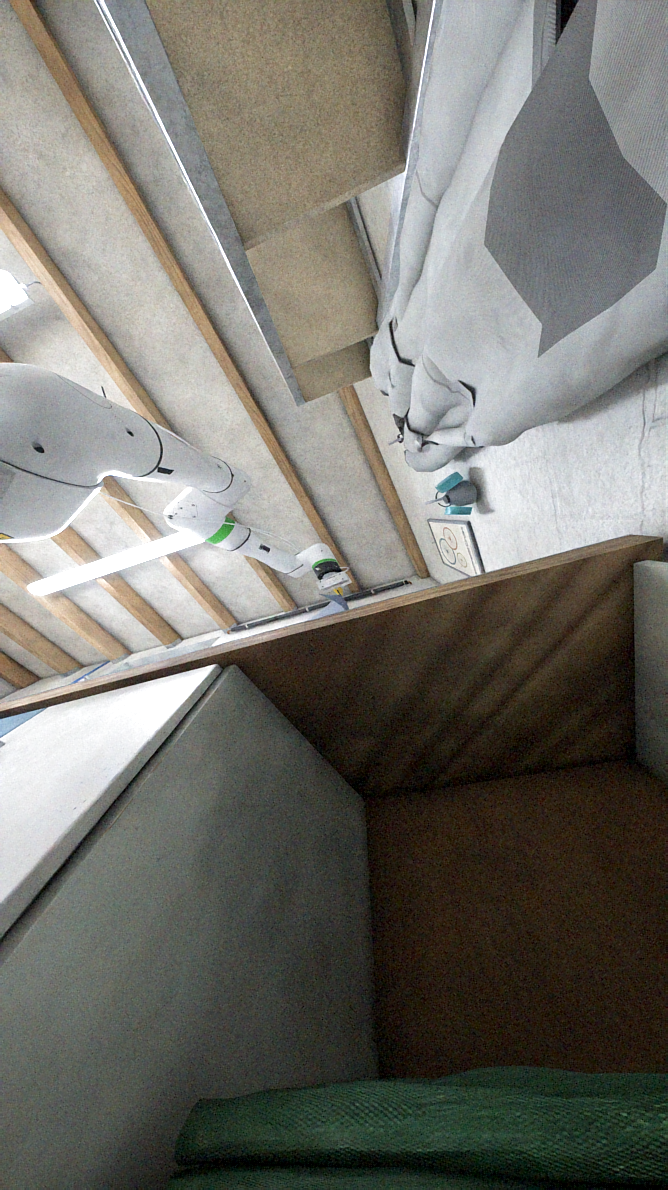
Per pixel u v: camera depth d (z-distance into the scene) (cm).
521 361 28.3
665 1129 9.9
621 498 34.8
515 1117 10.9
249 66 33.6
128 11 21.4
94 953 15.6
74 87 99.6
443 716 44.8
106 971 15.7
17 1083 12.0
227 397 155.6
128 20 21.8
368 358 91.1
